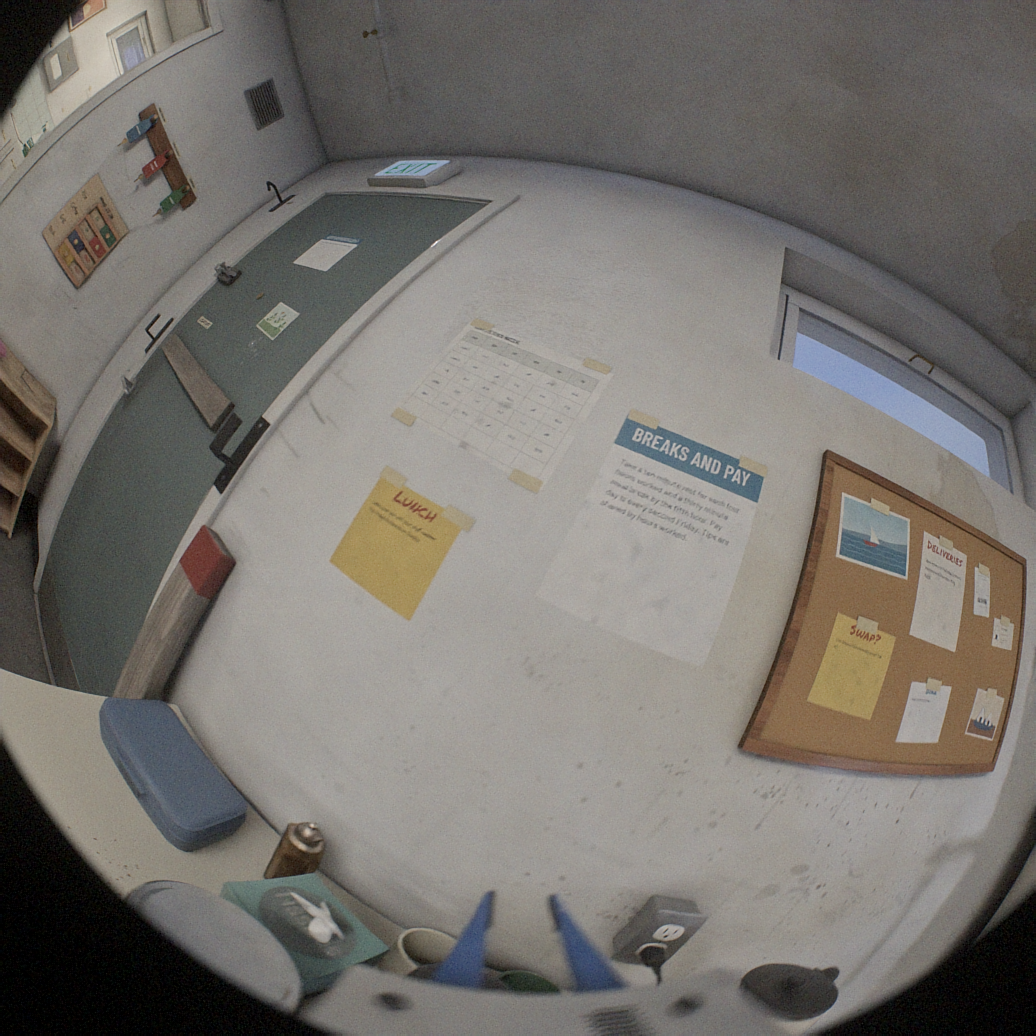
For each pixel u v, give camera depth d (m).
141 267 0.749
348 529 0.445
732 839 0.232
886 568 0.385
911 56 0.297
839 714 0.295
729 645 0.370
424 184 0.961
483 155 1.137
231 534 0.429
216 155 0.833
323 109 1.107
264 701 0.305
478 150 1.124
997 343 0.659
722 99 0.676
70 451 0.500
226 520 0.440
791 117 0.624
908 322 0.729
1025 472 0.537
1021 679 0.226
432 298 0.683
